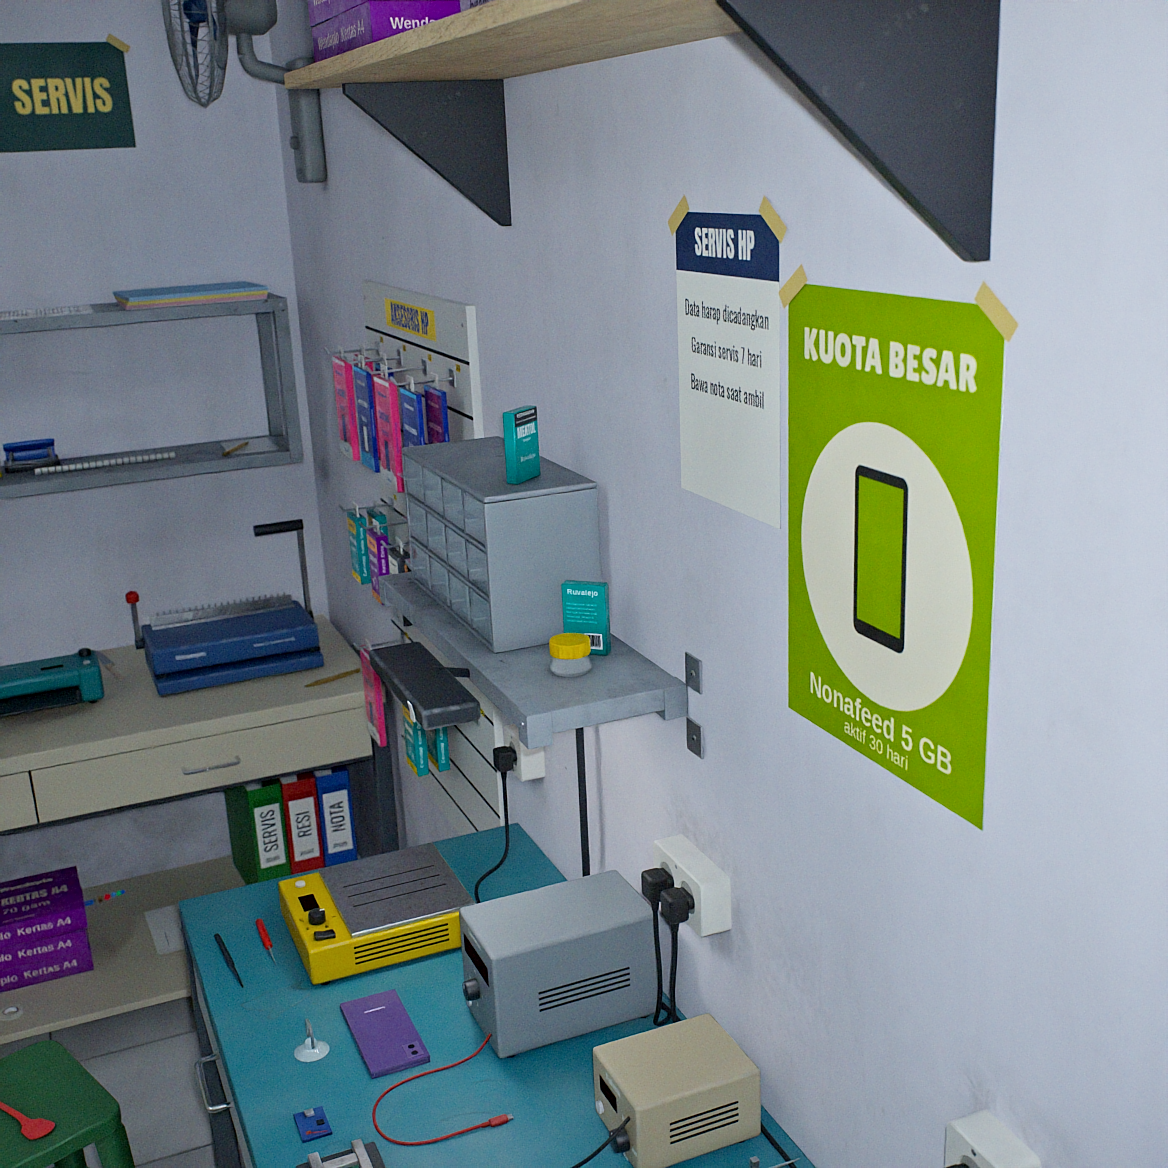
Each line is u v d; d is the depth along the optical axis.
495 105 1.844
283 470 3.373
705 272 1.405
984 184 0.990
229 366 3.260
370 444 2.445
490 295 2.019
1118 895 0.988
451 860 2.172
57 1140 2.078
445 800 2.651
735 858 1.556
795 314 1.261
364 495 2.949
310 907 1.930
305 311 3.210
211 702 2.921
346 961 1.849
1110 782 0.978
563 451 1.848
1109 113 0.884
